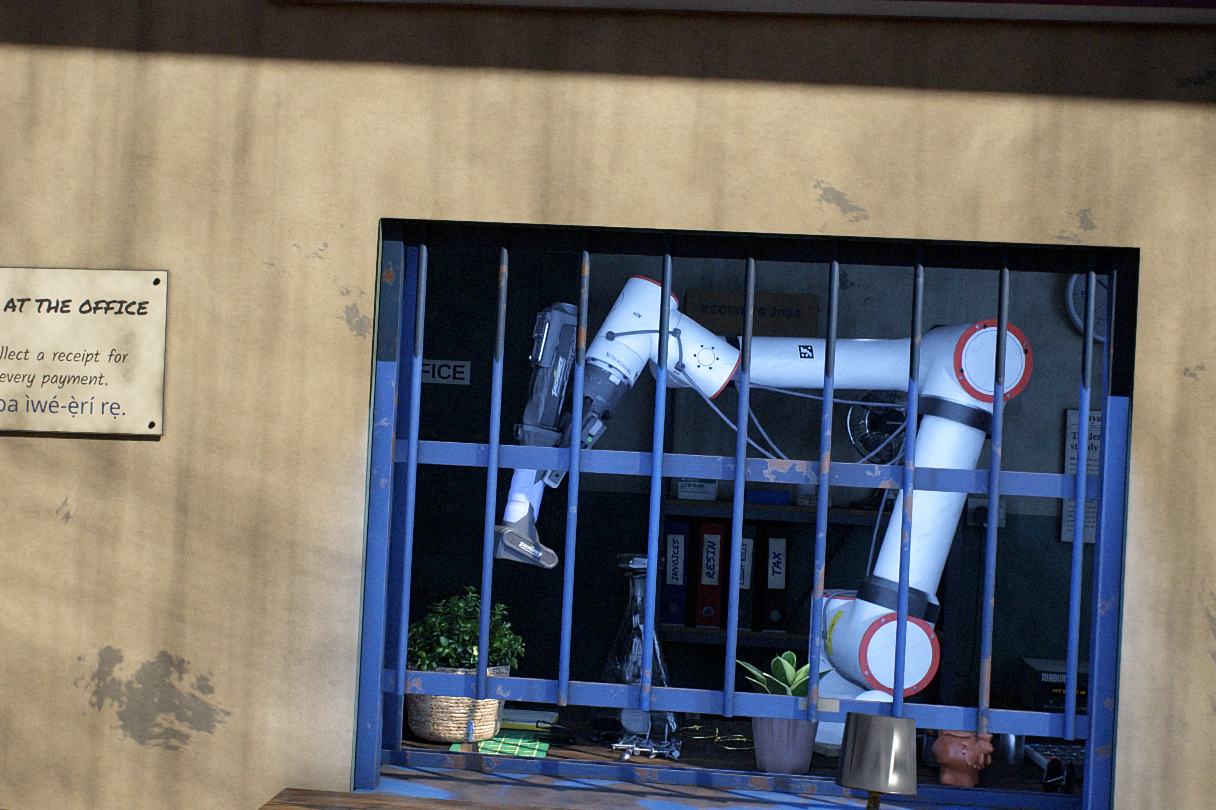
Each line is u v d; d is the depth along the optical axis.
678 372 2.070
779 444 4.807
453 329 4.539
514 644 2.112
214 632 1.833
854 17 1.770
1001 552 4.742
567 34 1.805
